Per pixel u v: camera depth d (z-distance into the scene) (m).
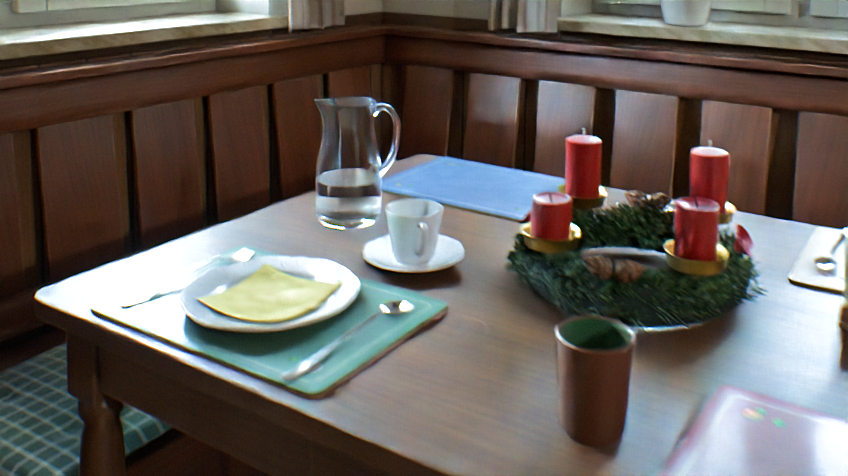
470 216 1.373
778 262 1.199
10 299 1.464
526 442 0.761
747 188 1.848
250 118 1.958
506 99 2.178
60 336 1.570
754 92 1.845
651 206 1.225
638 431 0.781
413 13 2.388
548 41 2.086
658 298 0.959
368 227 1.313
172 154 1.770
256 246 1.226
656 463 0.734
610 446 0.757
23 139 1.549
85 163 1.603
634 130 1.991
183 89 1.795
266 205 1.984
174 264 1.154
